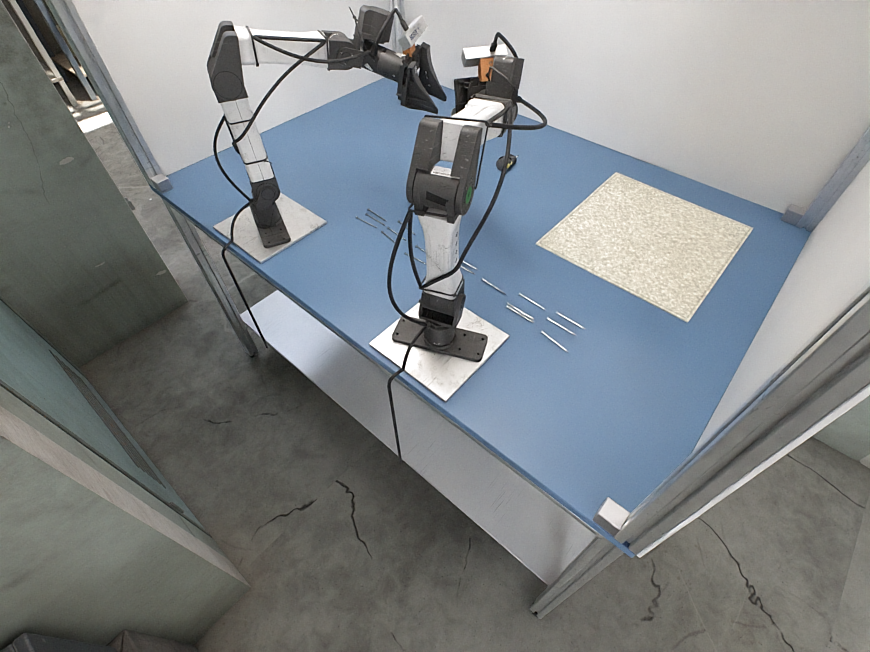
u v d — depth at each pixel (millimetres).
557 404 900
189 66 1305
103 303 1957
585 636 1389
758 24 1087
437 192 675
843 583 1478
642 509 642
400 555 1533
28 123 1477
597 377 940
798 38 1056
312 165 1447
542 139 1548
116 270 1927
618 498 783
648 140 1414
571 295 1087
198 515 1617
